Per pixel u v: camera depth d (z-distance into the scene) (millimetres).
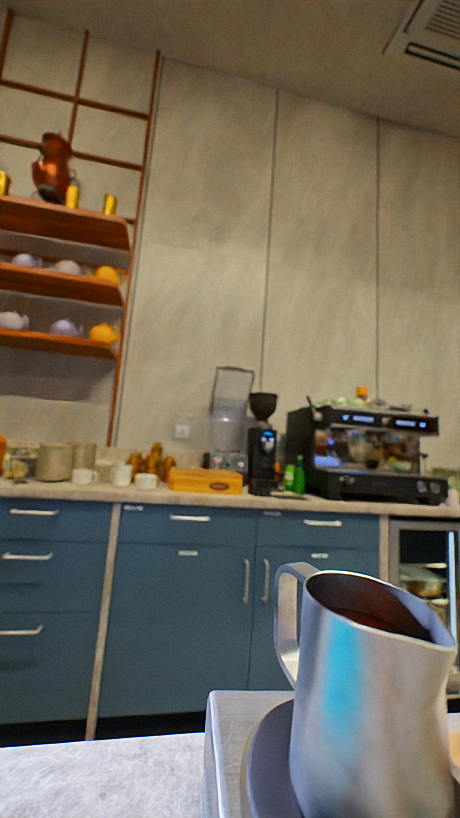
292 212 2244
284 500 1322
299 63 2201
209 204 2135
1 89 1978
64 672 1111
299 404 2064
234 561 1263
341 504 1360
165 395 1915
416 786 113
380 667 122
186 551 1236
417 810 112
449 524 1454
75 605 1143
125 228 1739
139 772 197
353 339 2200
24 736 1116
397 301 2307
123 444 1835
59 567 1150
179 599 1209
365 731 120
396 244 2372
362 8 1906
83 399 1827
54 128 2007
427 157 2538
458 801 143
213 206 2138
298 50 2130
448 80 2232
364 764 118
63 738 1120
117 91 2120
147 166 2089
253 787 142
